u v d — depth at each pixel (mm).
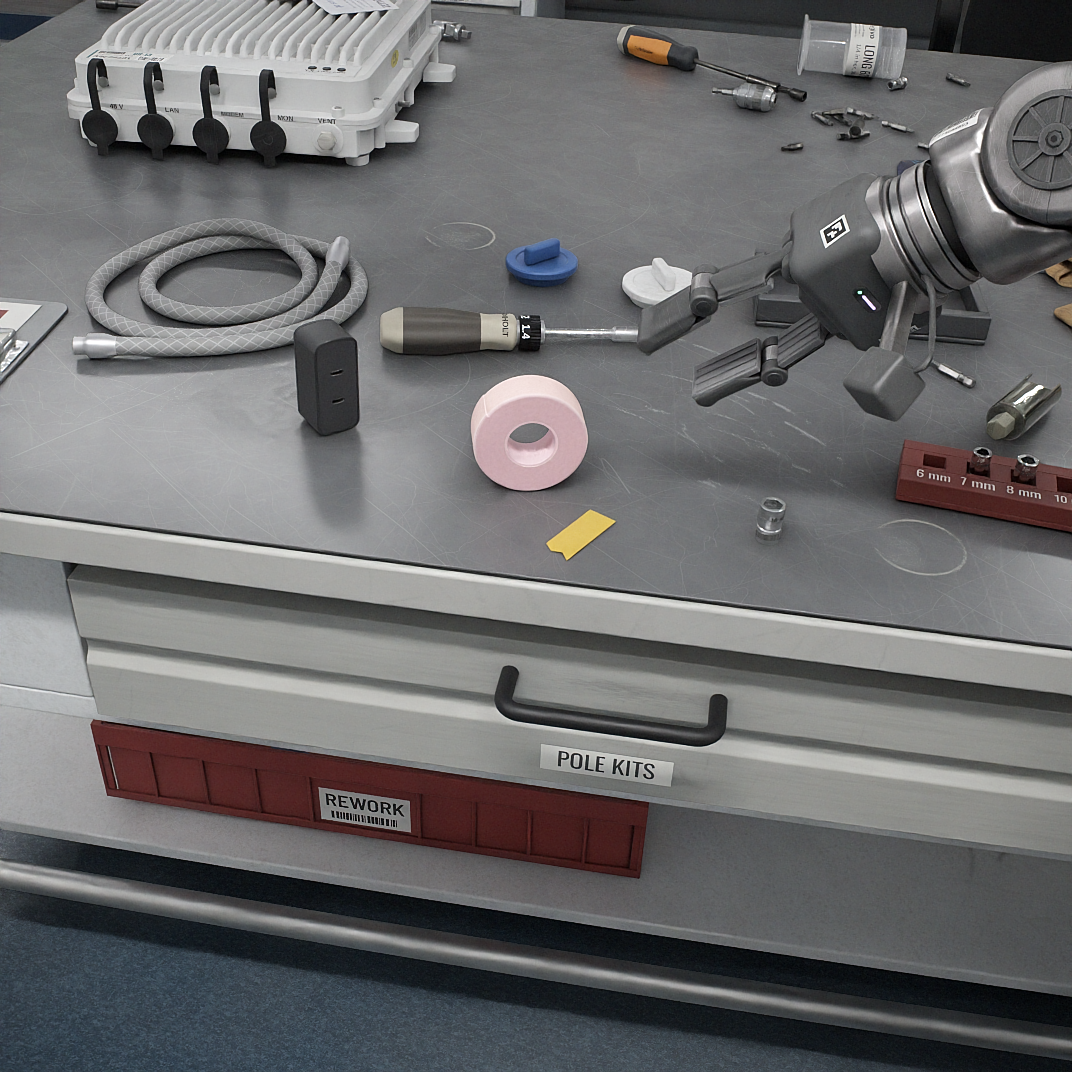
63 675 887
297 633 805
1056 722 749
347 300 974
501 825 1365
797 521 784
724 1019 1462
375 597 753
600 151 1295
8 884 1390
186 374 902
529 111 1388
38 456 812
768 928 1339
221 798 1414
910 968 1313
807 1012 1295
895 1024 1285
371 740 850
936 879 1398
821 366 945
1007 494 784
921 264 607
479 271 1055
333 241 1093
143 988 1466
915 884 1391
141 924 1537
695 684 776
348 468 813
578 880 1381
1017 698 753
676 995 1311
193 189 1177
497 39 1611
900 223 605
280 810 1410
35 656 880
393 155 1265
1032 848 811
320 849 1402
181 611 810
